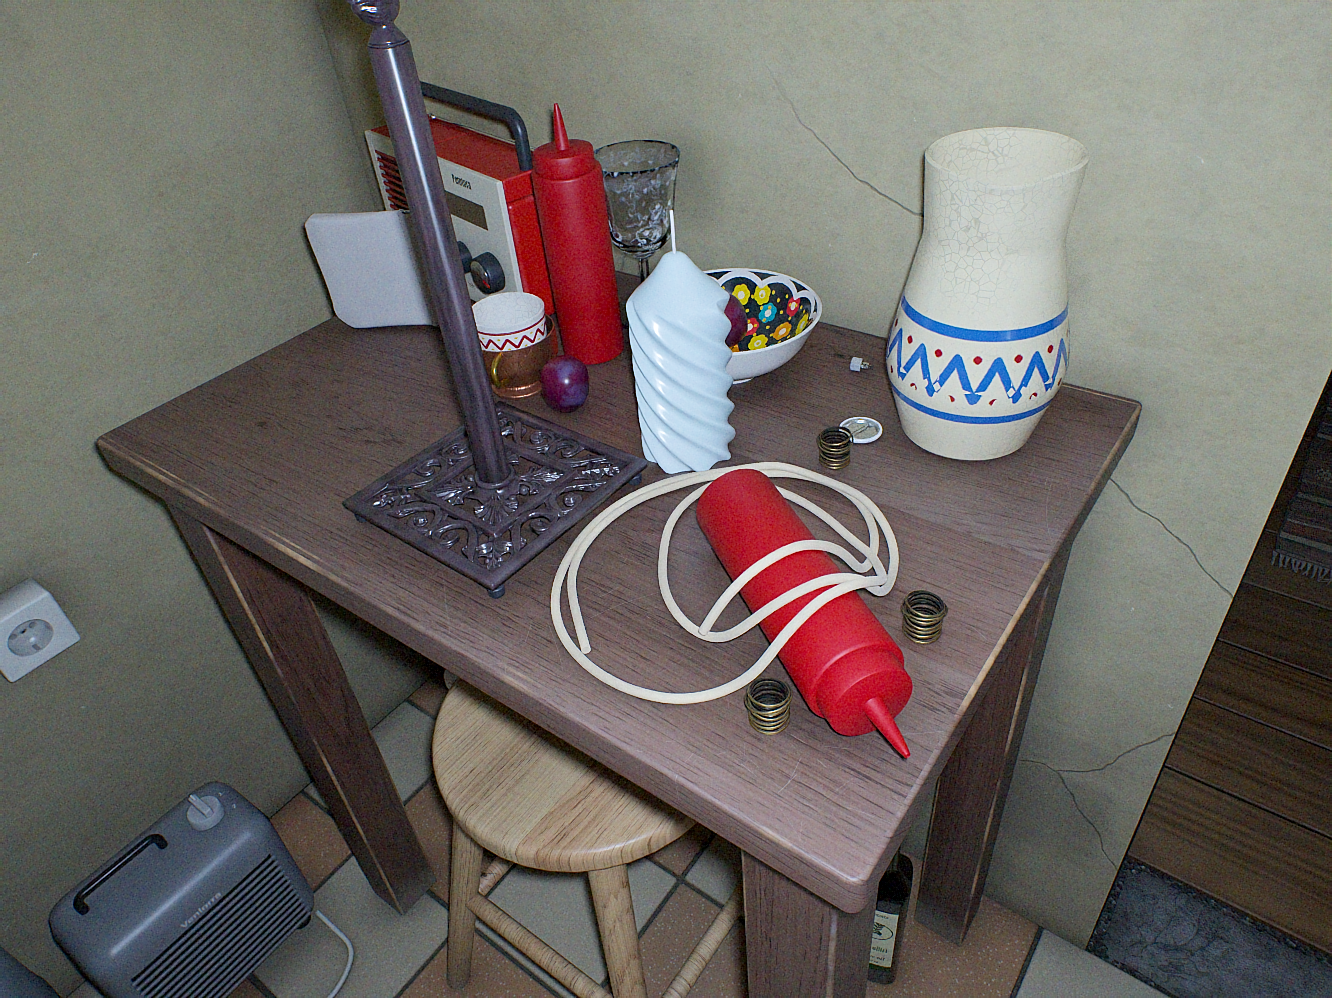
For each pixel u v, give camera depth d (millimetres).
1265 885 1140
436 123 913
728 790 453
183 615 1105
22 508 922
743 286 795
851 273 778
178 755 1163
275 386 806
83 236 888
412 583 591
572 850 753
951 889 1050
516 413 708
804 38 691
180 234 960
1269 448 653
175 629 1102
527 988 1108
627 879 810
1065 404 691
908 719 478
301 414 765
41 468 924
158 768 1145
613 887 797
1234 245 597
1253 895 1131
